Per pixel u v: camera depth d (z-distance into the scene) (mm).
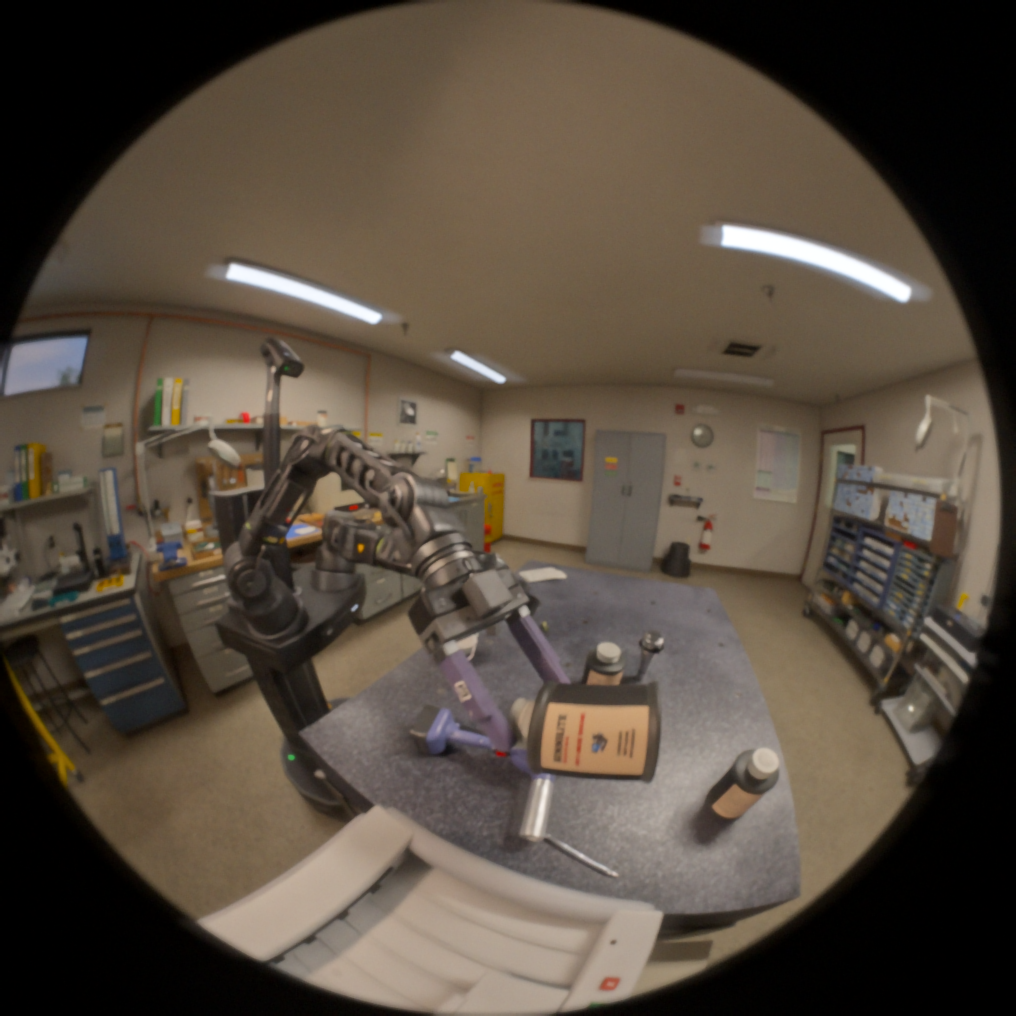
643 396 3447
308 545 2230
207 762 576
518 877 125
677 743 365
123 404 742
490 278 1428
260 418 1570
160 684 652
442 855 148
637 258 1041
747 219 485
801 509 2504
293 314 1576
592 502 3586
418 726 390
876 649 636
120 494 813
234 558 430
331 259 1066
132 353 699
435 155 513
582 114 296
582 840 218
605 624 831
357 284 1376
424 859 150
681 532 3453
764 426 2664
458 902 104
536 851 209
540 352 2727
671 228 746
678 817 214
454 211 843
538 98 256
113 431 710
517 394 4322
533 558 3922
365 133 350
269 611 481
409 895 107
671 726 410
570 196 711
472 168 591
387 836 160
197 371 1187
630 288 1345
